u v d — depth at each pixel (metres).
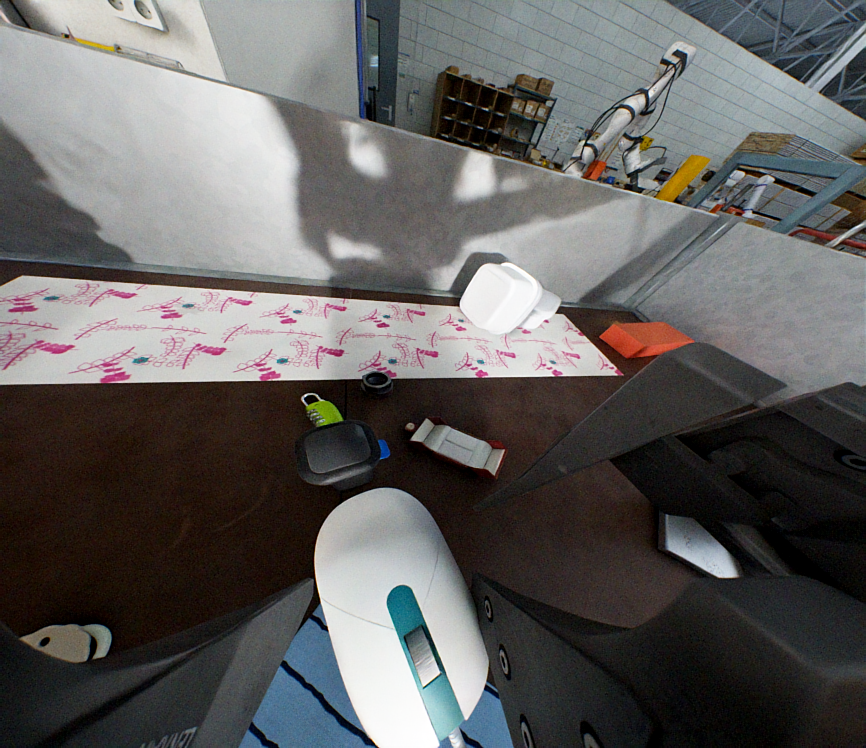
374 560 0.093
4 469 0.215
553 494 0.299
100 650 0.159
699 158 1.861
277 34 0.875
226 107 0.310
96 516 0.206
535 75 4.549
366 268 0.534
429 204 0.443
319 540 0.102
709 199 4.497
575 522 0.280
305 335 0.408
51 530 0.195
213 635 0.053
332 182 0.394
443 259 0.544
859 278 0.417
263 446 0.272
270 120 0.326
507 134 4.940
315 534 0.226
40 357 0.292
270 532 0.221
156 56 0.877
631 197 0.488
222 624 0.059
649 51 4.508
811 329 0.465
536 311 0.513
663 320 0.697
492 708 0.174
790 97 5.412
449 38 4.047
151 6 0.776
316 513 0.238
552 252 0.572
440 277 0.584
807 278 0.467
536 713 0.058
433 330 0.491
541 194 0.458
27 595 0.171
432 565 0.098
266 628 0.070
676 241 0.599
